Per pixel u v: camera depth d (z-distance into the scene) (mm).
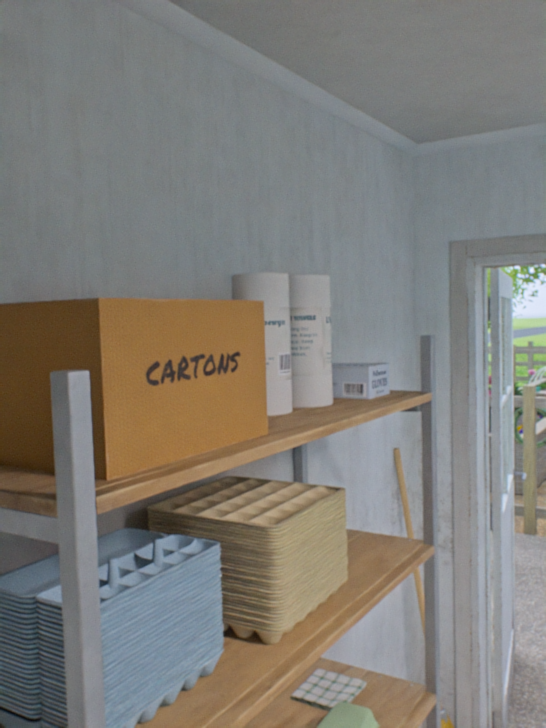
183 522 1260
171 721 975
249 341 1080
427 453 1682
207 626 1070
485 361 2646
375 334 2365
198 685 1070
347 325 2178
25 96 1139
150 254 1399
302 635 1229
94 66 1267
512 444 3552
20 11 1129
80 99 1239
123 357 846
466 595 2648
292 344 1443
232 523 1204
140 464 873
